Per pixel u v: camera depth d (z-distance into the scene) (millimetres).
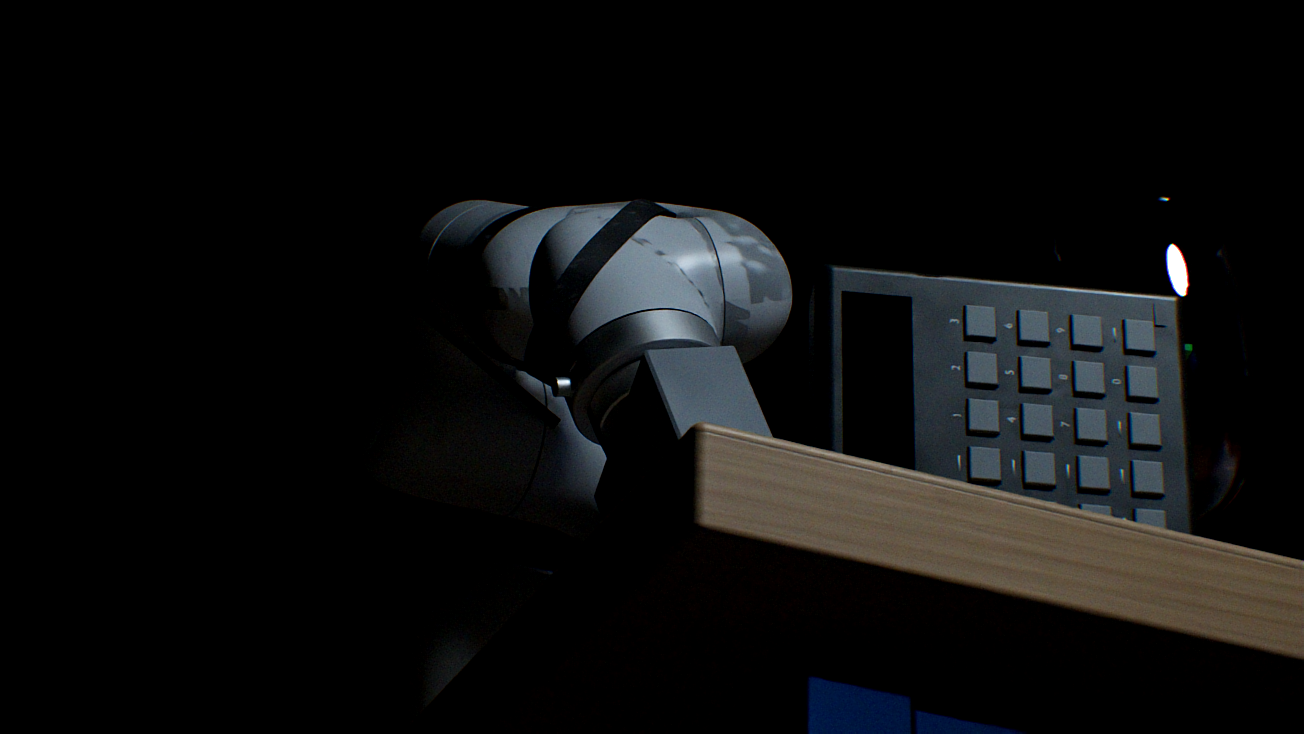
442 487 1922
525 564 4886
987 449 1235
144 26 4904
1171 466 1244
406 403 1905
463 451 1910
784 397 5200
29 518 4612
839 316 1257
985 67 4947
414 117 4647
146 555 4656
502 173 4663
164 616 4625
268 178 4570
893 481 1105
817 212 4859
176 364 4811
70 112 4475
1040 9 4828
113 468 4697
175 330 4835
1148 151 5117
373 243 4658
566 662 1147
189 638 4624
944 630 1120
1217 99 5001
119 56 4503
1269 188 5192
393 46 4933
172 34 4606
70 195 4868
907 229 4921
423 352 1919
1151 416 1251
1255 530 5445
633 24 4878
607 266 1693
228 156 4539
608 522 1135
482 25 4887
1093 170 5162
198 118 4525
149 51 4530
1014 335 1262
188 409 4785
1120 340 1267
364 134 4605
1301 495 5516
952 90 4997
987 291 1270
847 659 1128
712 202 4782
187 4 4858
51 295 4782
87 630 4300
